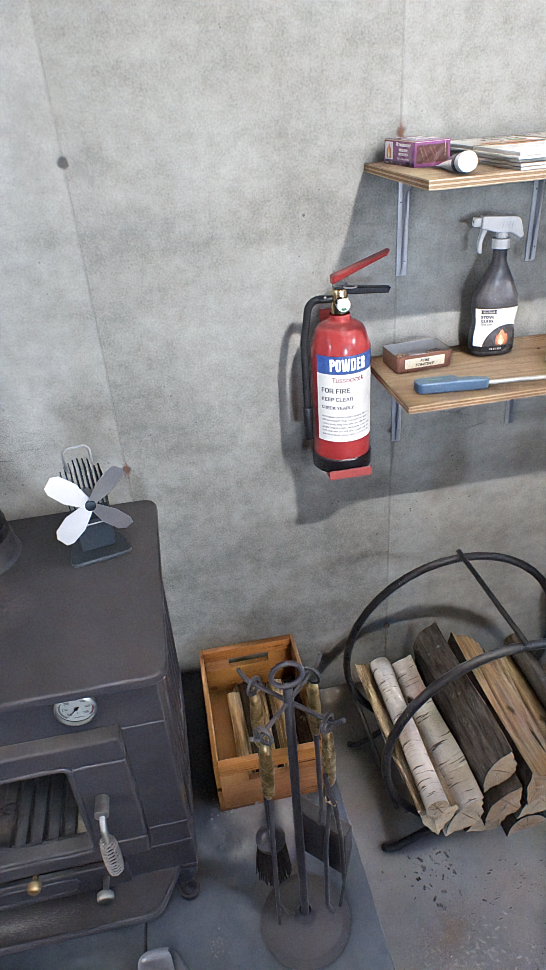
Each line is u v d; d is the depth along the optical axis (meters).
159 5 1.046
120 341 1.299
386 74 1.154
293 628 1.768
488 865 1.454
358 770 1.677
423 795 1.340
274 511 1.569
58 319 1.256
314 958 1.161
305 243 1.272
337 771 1.678
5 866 1.047
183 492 1.496
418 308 1.382
